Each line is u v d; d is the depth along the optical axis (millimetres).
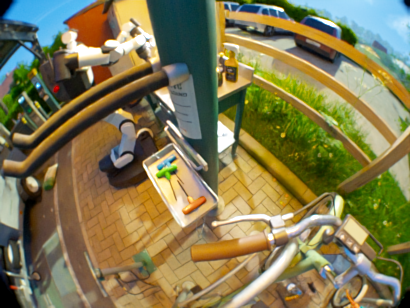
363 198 897
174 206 462
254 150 1401
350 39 4332
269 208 1155
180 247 1014
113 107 149
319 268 230
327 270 197
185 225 389
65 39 343
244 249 173
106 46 476
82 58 401
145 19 872
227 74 747
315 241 413
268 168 1336
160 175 510
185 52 165
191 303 716
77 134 133
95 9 902
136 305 657
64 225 1033
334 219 166
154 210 1206
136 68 194
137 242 1029
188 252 988
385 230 595
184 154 349
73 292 547
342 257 555
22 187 816
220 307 270
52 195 1249
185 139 355
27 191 912
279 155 1353
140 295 729
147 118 1920
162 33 143
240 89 762
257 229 1062
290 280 753
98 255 908
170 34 142
